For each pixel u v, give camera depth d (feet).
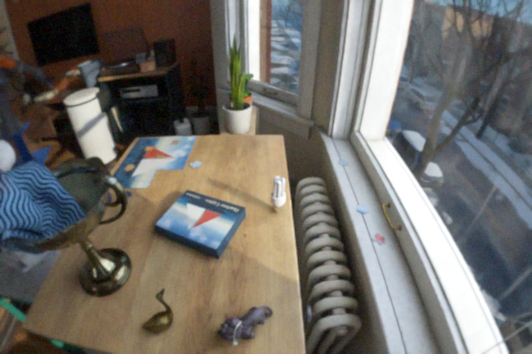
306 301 3.211
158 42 6.861
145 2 6.779
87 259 1.911
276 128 5.713
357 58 3.436
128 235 2.267
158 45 6.916
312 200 3.727
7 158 1.766
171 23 7.304
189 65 8.259
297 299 1.835
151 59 7.205
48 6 6.282
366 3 2.925
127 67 6.888
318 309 2.516
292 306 1.791
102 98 6.473
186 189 2.801
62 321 1.537
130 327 1.594
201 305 1.780
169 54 7.193
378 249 2.530
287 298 1.842
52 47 7.081
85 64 7.172
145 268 2.001
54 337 1.427
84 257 2.030
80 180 1.724
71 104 5.942
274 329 1.653
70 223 1.563
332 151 3.989
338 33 3.401
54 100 7.322
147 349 1.485
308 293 3.070
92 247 1.725
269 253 2.167
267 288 1.909
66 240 1.250
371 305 2.379
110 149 7.394
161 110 9.155
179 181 2.909
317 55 4.080
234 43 3.545
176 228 2.205
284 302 1.817
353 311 2.552
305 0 3.638
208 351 1.516
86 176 1.716
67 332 1.478
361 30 3.172
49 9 6.359
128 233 2.285
